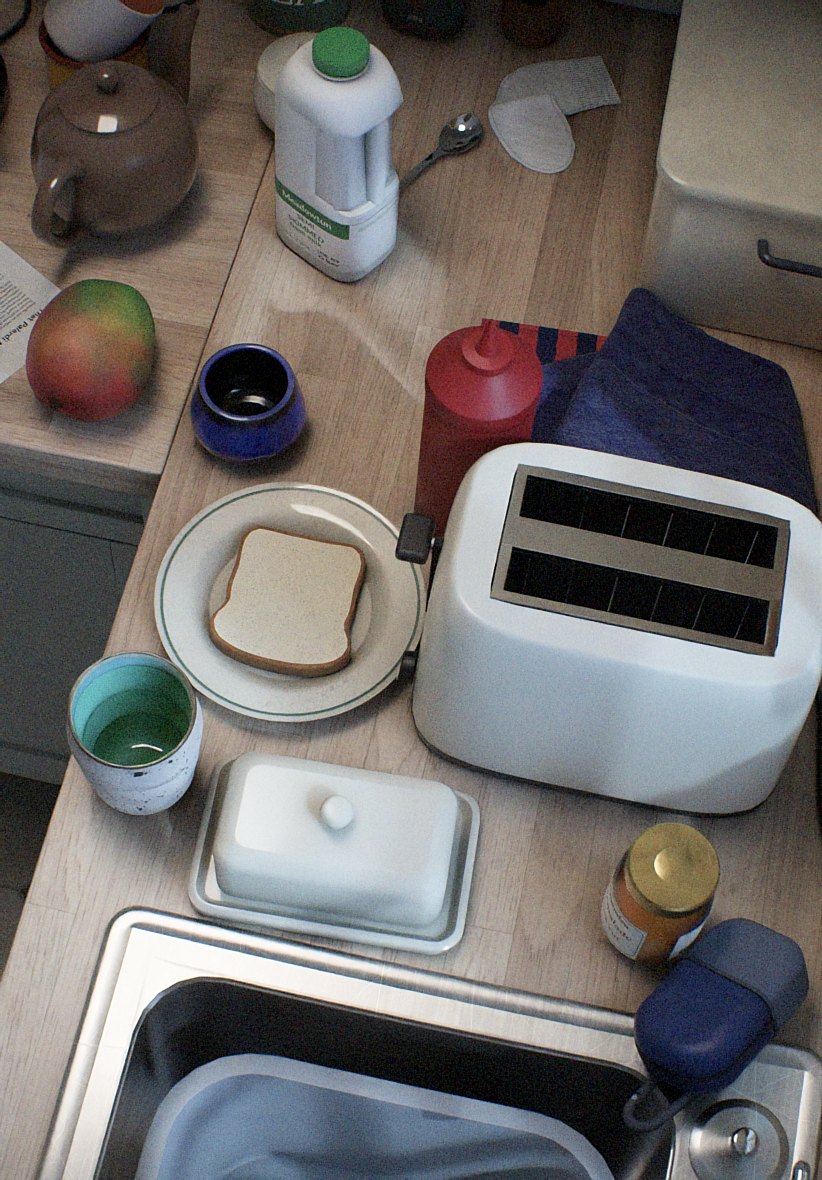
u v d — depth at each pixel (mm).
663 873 1168
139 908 1245
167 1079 1313
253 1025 1280
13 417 1446
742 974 1183
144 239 1543
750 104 1429
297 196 1475
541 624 1157
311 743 1318
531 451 1222
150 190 1470
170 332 1495
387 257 1545
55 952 1229
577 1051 1211
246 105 1627
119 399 1401
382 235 1503
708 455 1414
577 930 1257
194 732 1217
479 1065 1255
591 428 1402
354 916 1244
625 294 1539
